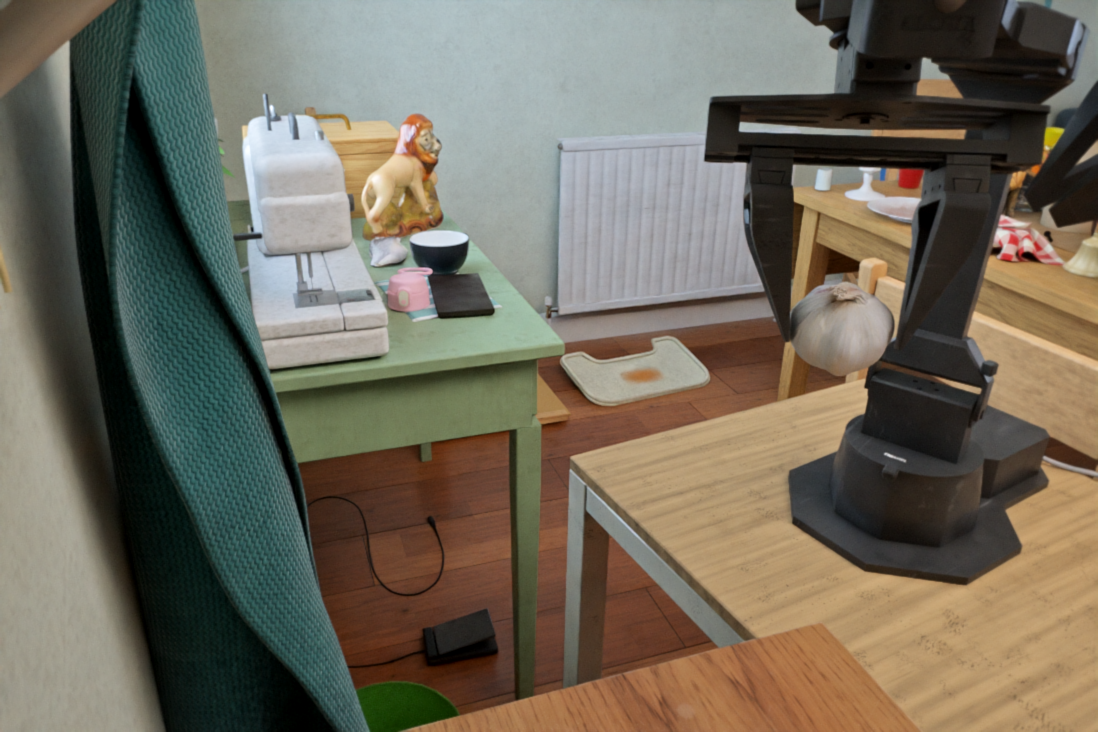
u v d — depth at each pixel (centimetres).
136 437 45.8
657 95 280.4
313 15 236.4
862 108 38.5
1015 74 65.8
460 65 255.3
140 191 38.7
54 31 12.0
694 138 282.0
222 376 43.1
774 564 74.8
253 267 125.4
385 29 244.1
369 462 229.2
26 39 11.9
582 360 279.9
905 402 76.2
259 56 236.1
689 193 290.3
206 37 229.9
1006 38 57.0
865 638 66.5
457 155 266.3
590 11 261.6
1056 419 94.9
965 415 73.1
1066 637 66.9
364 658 163.6
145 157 38.4
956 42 29.6
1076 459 236.3
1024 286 145.9
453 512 208.4
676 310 316.7
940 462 75.3
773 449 93.1
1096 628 67.9
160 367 40.5
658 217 290.1
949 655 65.0
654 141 277.6
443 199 270.7
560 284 288.4
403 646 166.6
